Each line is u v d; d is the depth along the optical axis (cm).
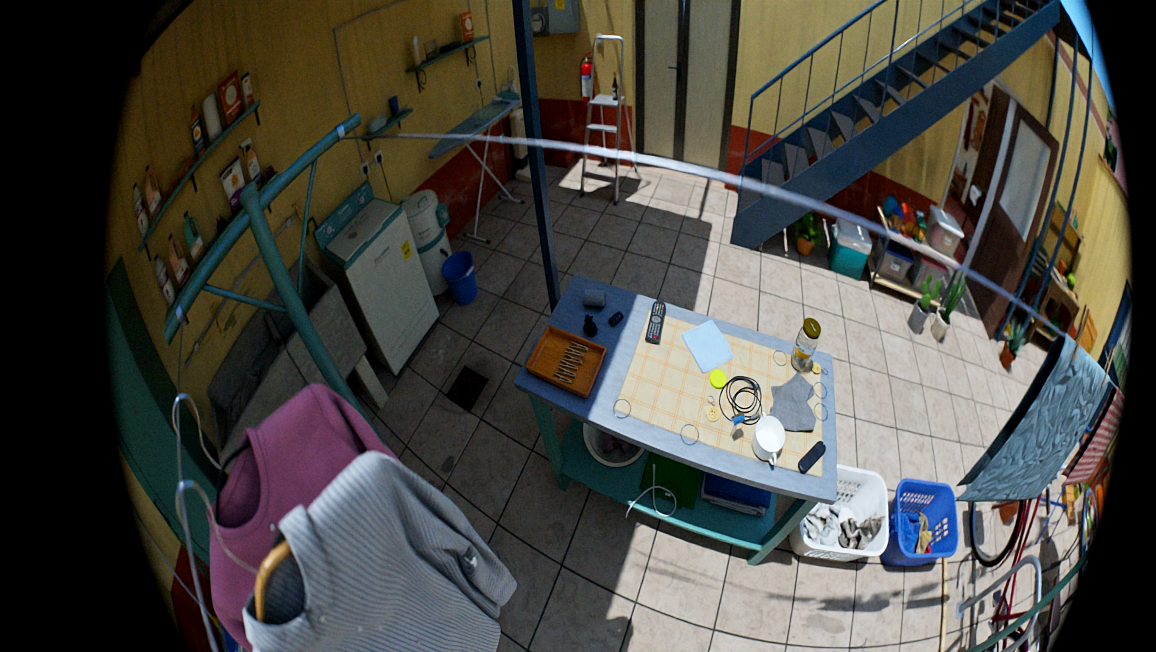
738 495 129.0
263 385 97.3
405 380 210.9
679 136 372.1
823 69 256.5
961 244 307.1
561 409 111.1
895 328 224.7
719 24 292.3
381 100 204.4
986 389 162.5
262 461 22.8
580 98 380.5
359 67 175.9
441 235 248.5
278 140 125.2
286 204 141.5
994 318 188.6
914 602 93.5
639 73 351.8
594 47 307.1
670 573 138.7
